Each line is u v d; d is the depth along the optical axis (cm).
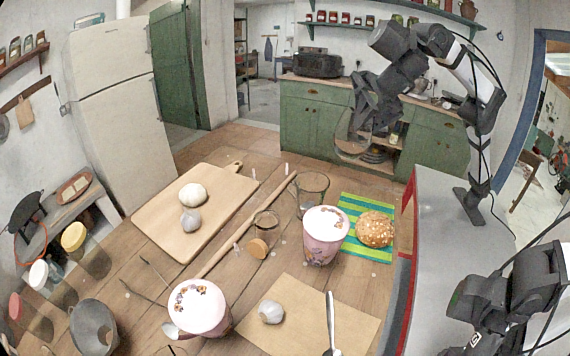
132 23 80.6
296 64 173.8
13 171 51.2
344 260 45.3
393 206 59.6
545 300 5.6
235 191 61.9
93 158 107.0
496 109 29.9
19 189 58.6
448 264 39.2
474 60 123.1
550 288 5.4
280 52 545.9
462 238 45.1
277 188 63.6
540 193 172.8
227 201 58.2
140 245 44.5
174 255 42.1
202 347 27.5
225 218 52.9
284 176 71.4
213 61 236.7
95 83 76.8
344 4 156.8
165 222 50.0
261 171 73.5
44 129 77.6
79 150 116.8
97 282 32.3
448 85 154.7
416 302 32.8
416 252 45.6
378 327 31.3
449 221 50.9
